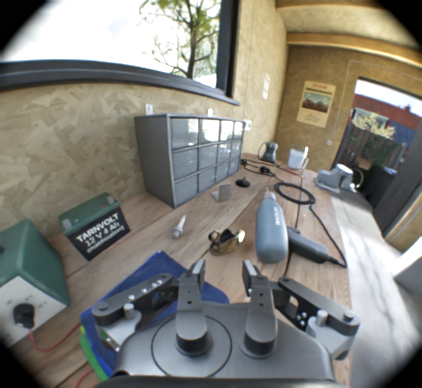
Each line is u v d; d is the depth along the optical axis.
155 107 0.338
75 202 0.249
